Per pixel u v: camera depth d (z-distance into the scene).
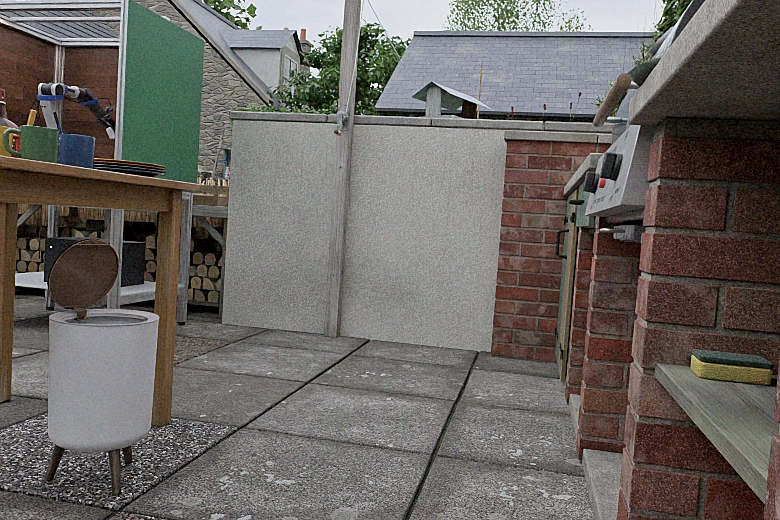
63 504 1.415
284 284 3.748
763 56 0.651
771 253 0.973
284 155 3.717
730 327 0.989
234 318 3.823
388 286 3.617
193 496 1.495
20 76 3.577
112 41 3.716
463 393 2.601
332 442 1.919
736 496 0.997
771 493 0.471
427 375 2.857
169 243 1.922
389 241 3.606
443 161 3.525
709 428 0.702
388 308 3.622
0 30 3.426
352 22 3.523
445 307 3.554
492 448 1.963
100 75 3.781
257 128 3.746
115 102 3.765
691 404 0.782
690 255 0.997
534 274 3.300
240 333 3.551
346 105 3.544
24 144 1.436
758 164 0.972
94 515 1.375
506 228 3.321
